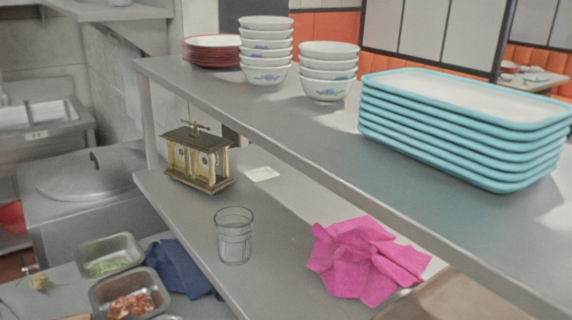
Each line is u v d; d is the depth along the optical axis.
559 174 0.502
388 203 0.430
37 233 1.162
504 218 0.406
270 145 0.594
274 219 1.014
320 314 0.731
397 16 3.454
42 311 0.945
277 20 0.850
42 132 1.978
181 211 1.038
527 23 4.371
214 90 0.828
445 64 3.163
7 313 0.935
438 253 0.381
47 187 1.304
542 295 0.307
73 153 1.552
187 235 0.943
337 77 0.707
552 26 4.163
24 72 2.409
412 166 0.515
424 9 3.223
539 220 0.404
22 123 2.362
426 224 0.394
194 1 1.162
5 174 2.017
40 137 1.981
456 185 0.470
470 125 0.441
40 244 1.178
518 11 4.419
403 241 0.939
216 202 1.082
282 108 0.726
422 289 0.771
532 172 0.438
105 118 2.456
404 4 3.357
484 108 0.497
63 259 1.236
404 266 0.830
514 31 4.504
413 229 0.401
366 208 0.452
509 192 0.445
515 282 0.322
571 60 4.053
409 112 0.507
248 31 0.775
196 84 0.870
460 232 0.383
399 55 3.509
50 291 1.007
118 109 2.100
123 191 1.334
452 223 0.397
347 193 0.473
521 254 0.353
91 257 1.103
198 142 1.086
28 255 2.344
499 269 0.334
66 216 1.197
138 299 0.956
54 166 1.435
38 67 2.444
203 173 1.137
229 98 0.777
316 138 0.597
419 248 0.915
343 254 0.873
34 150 2.059
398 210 0.417
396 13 3.455
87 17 1.060
